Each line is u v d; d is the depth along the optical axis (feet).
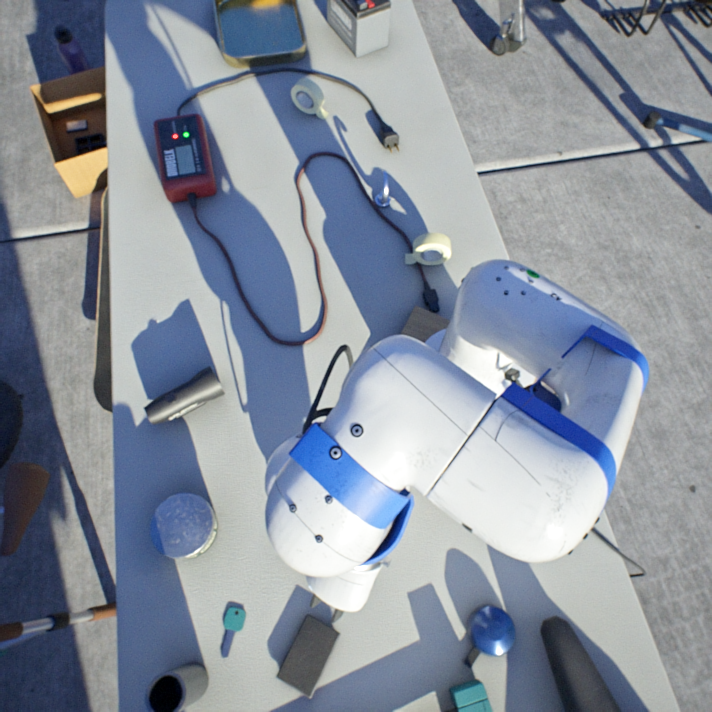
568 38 7.203
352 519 1.068
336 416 1.111
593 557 2.205
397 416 1.071
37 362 5.095
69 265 5.544
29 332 5.221
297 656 2.000
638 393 1.356
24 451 4.746
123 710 1.947
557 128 6.519
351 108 3.213
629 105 6.713
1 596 4.270
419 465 1.074
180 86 3.252
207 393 2.332
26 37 6.936
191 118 2.955
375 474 1.066
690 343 5.360
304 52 3.369
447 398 1.072
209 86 3.258
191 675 1.813
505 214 5.962
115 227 2.816
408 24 3.540
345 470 1.064
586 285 5.608
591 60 7.036
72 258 5.580
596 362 1.459
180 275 2.706
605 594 2.148
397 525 1.429
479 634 2.013
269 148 3.067
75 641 4.155
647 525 4.624
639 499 4.714
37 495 4.205
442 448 1.048
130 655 2.019
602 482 1.061
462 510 1.063
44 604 4.254
